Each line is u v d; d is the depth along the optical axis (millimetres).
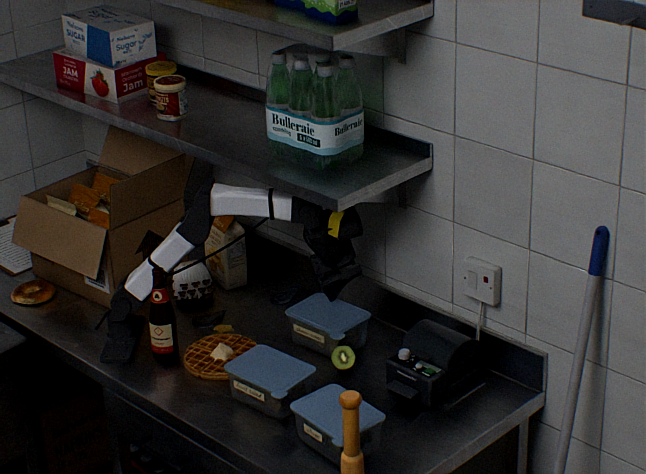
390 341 2968
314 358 2911
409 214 2887
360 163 2745
